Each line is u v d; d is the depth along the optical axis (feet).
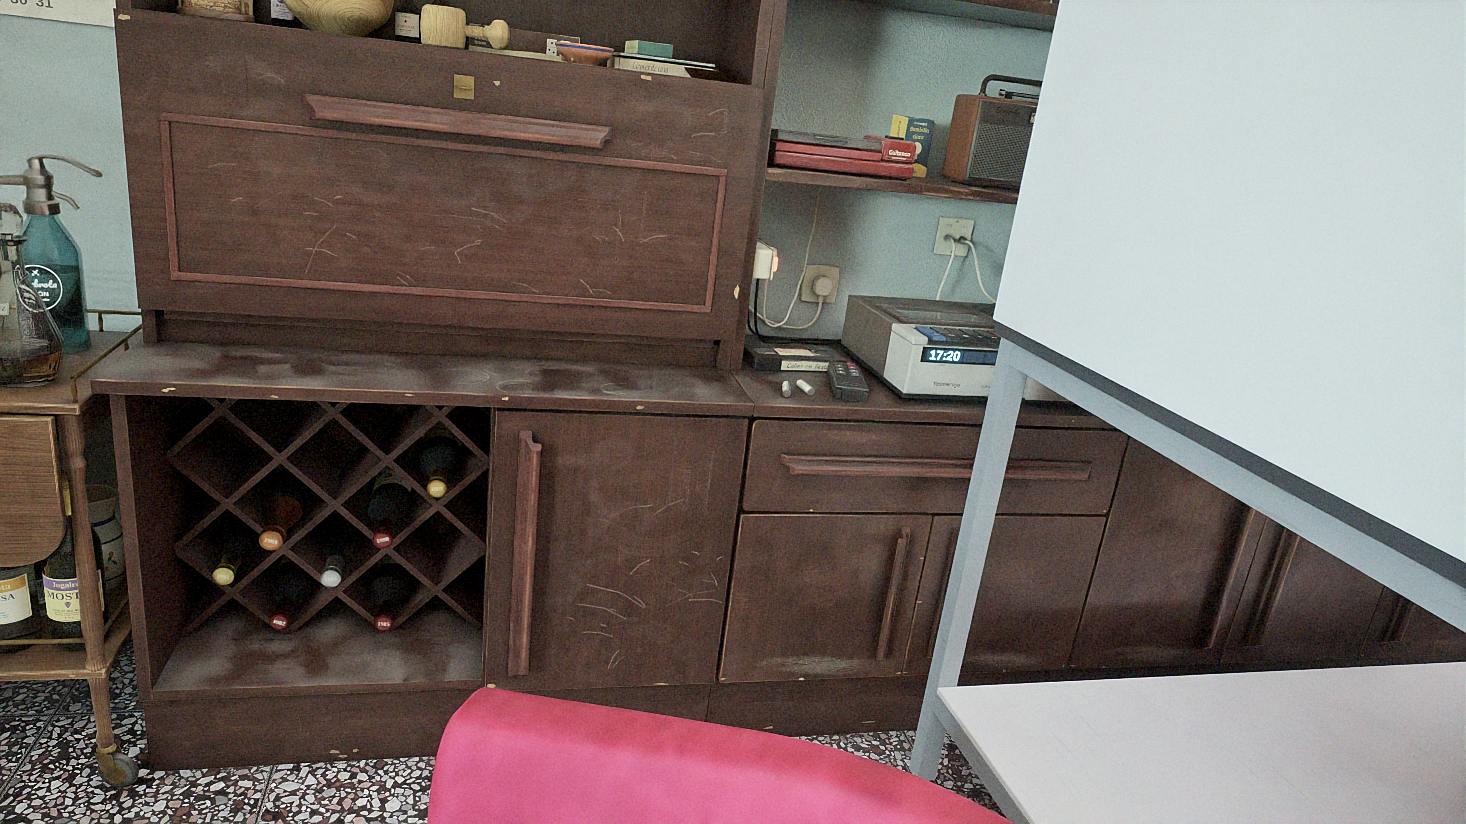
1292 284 3.240
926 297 6.945
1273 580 6.571
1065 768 5.107
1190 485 6.178
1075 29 4.477
